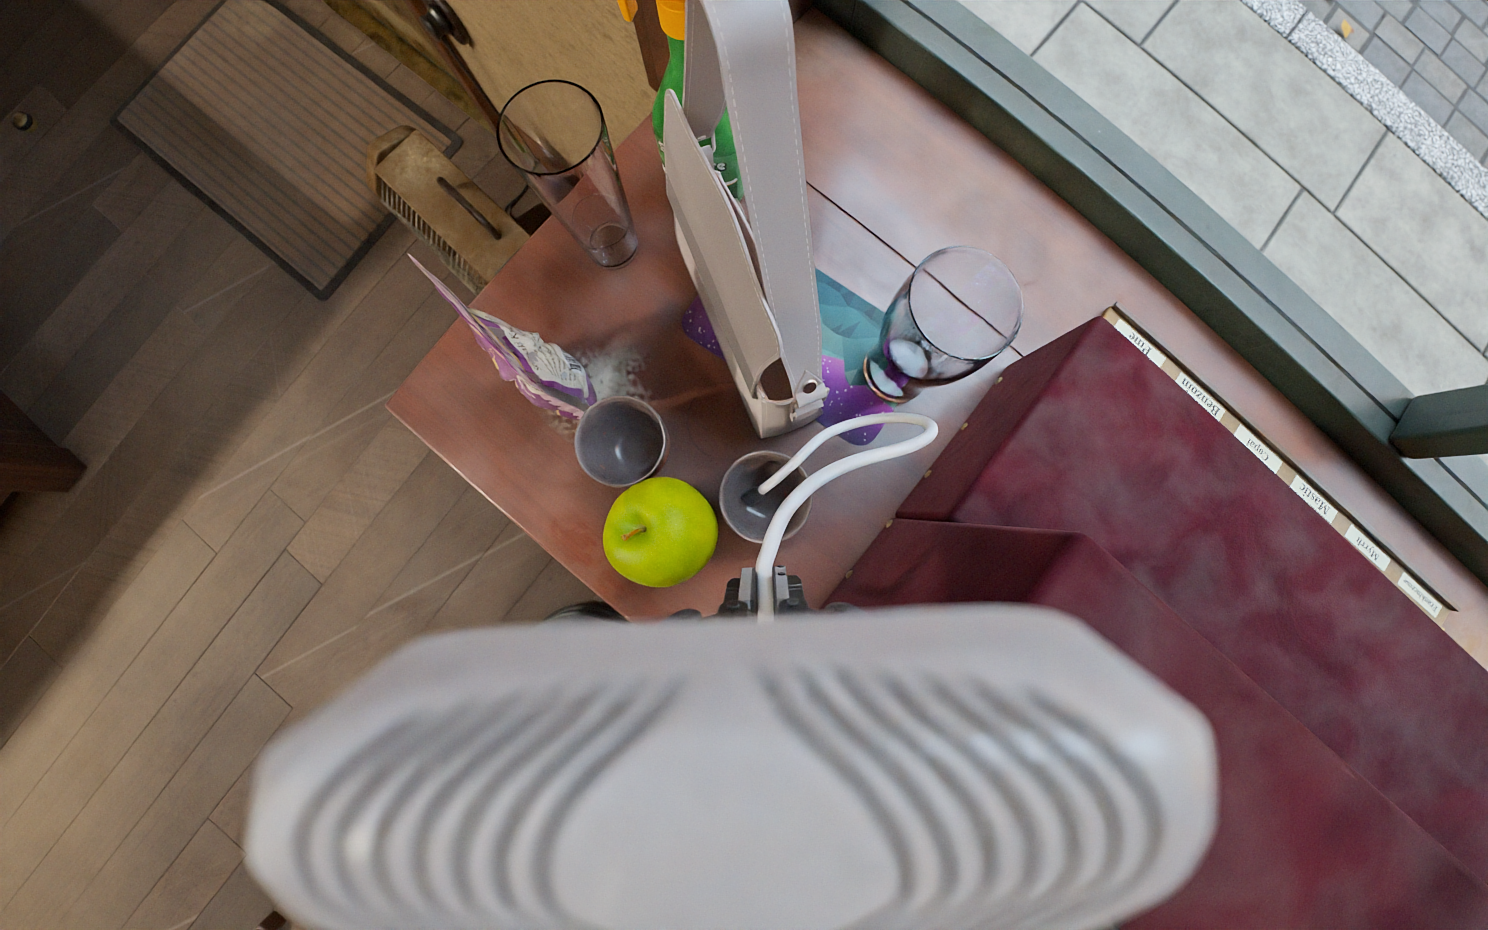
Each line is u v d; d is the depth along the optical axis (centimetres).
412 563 93.3
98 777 87.3
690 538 33.2
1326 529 31.4
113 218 94.0
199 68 96.3
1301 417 45.7
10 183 93.2
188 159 95.0
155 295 93.6
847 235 44.3
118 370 92.3
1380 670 31.0
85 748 87.5
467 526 94.3
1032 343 44.6
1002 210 45.3
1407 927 16.8
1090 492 30.6
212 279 94.4
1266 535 31.1
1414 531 45.7
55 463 85.8
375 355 95.3
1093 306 45.2
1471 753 31.0
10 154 93.6
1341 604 31.1
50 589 89.0
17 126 92.5
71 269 92.9
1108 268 45.5
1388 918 16.8
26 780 86.4
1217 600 30.7
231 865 87.8
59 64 95.3
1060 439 30.7
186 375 93.0
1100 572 17.0
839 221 44.4
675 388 42.7
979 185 45.4
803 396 30.3
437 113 98.9
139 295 93.4
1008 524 30.2
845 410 43.2
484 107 83.4
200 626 90.3
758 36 15.0
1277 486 31.3
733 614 17.2
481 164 98.7
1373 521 45.5
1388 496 45.8
